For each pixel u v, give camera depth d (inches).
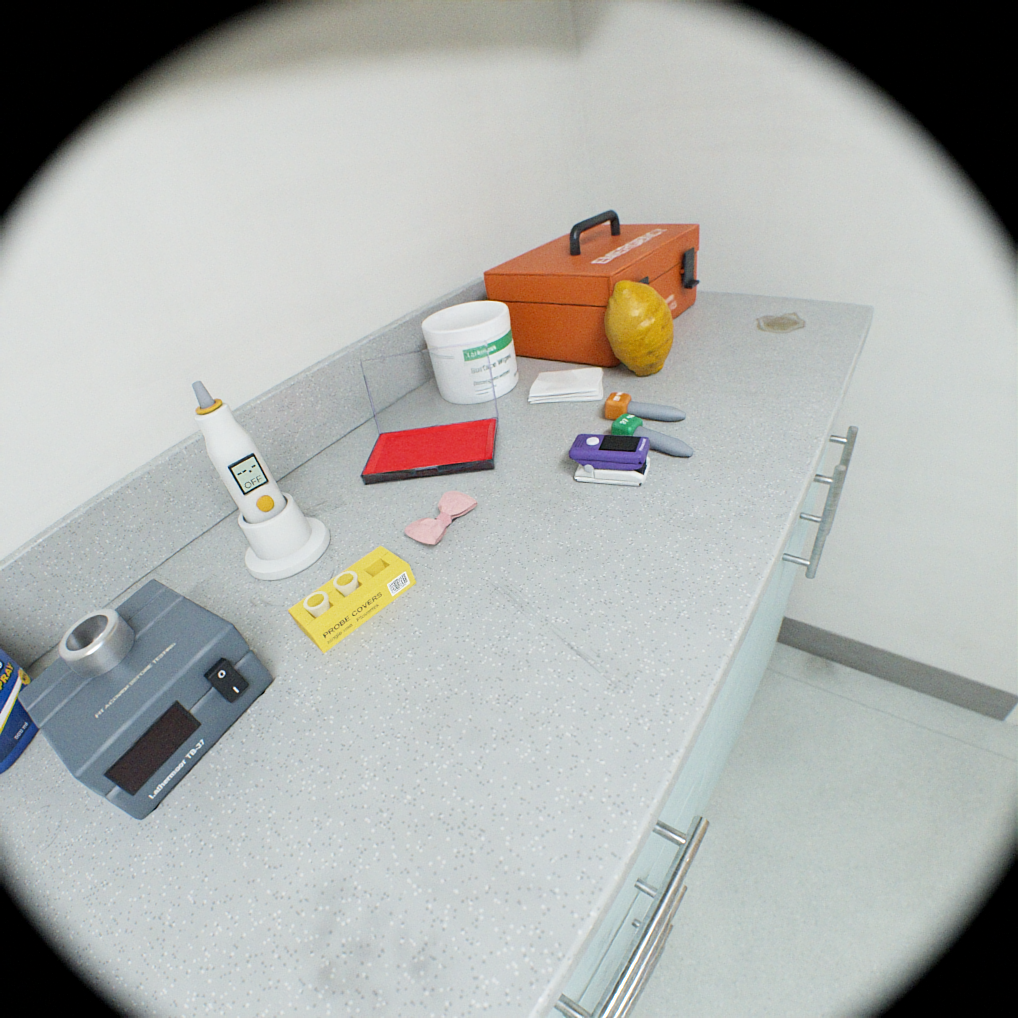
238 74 16.26
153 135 14.99
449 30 22.45
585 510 17.39
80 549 16.91
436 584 15.96
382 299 24.99
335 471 22.44
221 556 19.17
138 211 15.63
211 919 9.61
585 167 34.66
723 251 33.56
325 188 20.77
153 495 18.52
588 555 15.74
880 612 43.21
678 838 13.43
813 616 48.05
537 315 25.91
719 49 25.67
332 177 20.84
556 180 32.62
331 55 18.66
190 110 15.56
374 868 10.03
